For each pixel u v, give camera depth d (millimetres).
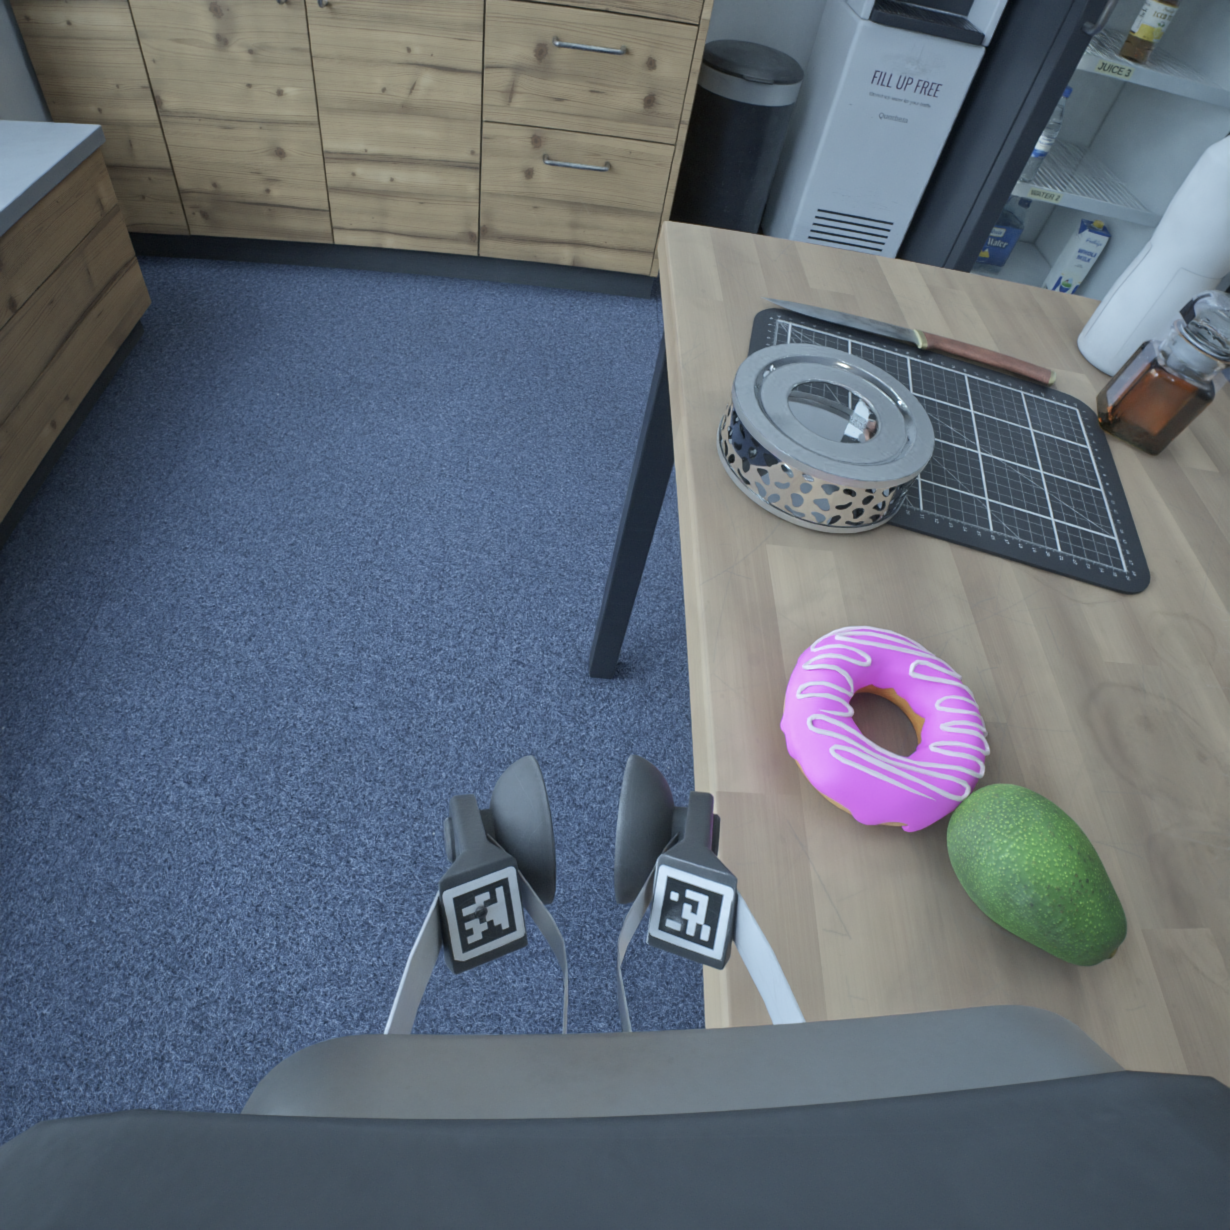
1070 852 279
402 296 1826
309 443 1479
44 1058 808
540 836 180
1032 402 564
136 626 1183
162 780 1037
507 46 1404
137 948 899
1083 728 385
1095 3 1267
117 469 1382
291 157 1587
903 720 375
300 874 987
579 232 1734
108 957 887
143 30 1366
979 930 313
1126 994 301
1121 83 1792
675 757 1162
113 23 1353
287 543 1322
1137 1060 284
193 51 1402
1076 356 628
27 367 1204
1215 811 362
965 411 542
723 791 342
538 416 1601
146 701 1107
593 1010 929
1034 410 558
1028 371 577
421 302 1817
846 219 1895
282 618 1228
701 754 366
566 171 1614
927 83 1608
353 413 1545
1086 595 446
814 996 290
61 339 1288
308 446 1473
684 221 2011
